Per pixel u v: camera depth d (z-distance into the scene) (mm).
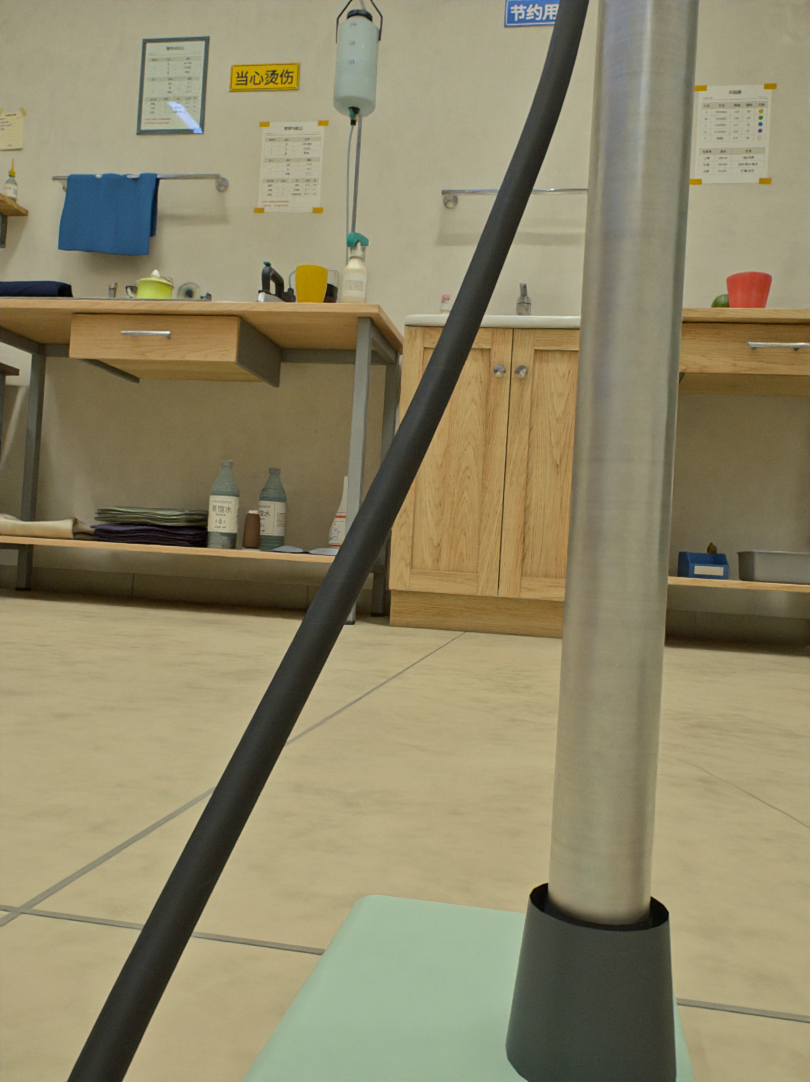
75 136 3172
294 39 3045
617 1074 270
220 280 3065
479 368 2464
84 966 417
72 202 3077
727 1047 380
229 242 3064
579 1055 272
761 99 2782
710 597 2767
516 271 2896
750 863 626
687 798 795
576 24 182
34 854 559
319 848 603
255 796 125
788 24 2776
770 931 508
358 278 2500
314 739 949
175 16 3120
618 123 289
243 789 124
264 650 1739
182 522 2622
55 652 1524
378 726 1042
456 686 1407
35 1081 328
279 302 2647
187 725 982
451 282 2931
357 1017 312
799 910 542
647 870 287
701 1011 410
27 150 3202
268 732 128
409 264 2956
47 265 3176
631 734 282
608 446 285
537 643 2251
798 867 623
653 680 286
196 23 3107
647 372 284
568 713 291
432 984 340
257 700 1169
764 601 2740
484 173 2922
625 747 282
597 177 294
